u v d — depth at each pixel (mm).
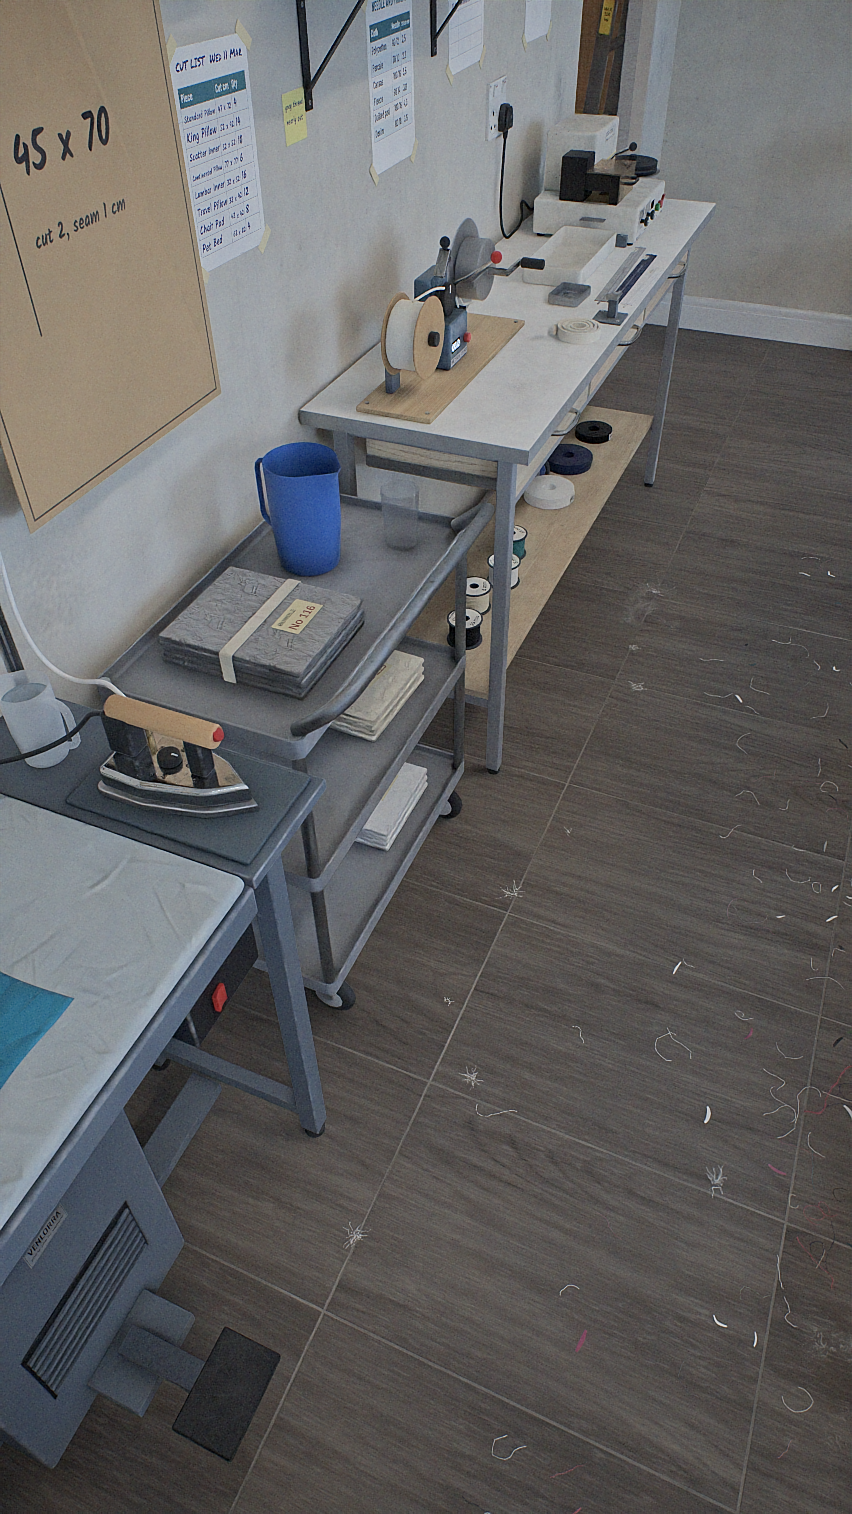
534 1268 1645
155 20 1265
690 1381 1522
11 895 1115
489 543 2814
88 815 1220
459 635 2044
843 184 4021
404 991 2038
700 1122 1822
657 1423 1483
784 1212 1703
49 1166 911
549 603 3027
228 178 1591
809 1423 1480
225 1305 1613
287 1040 1595
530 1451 1461
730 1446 1461
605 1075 1894
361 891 2051
